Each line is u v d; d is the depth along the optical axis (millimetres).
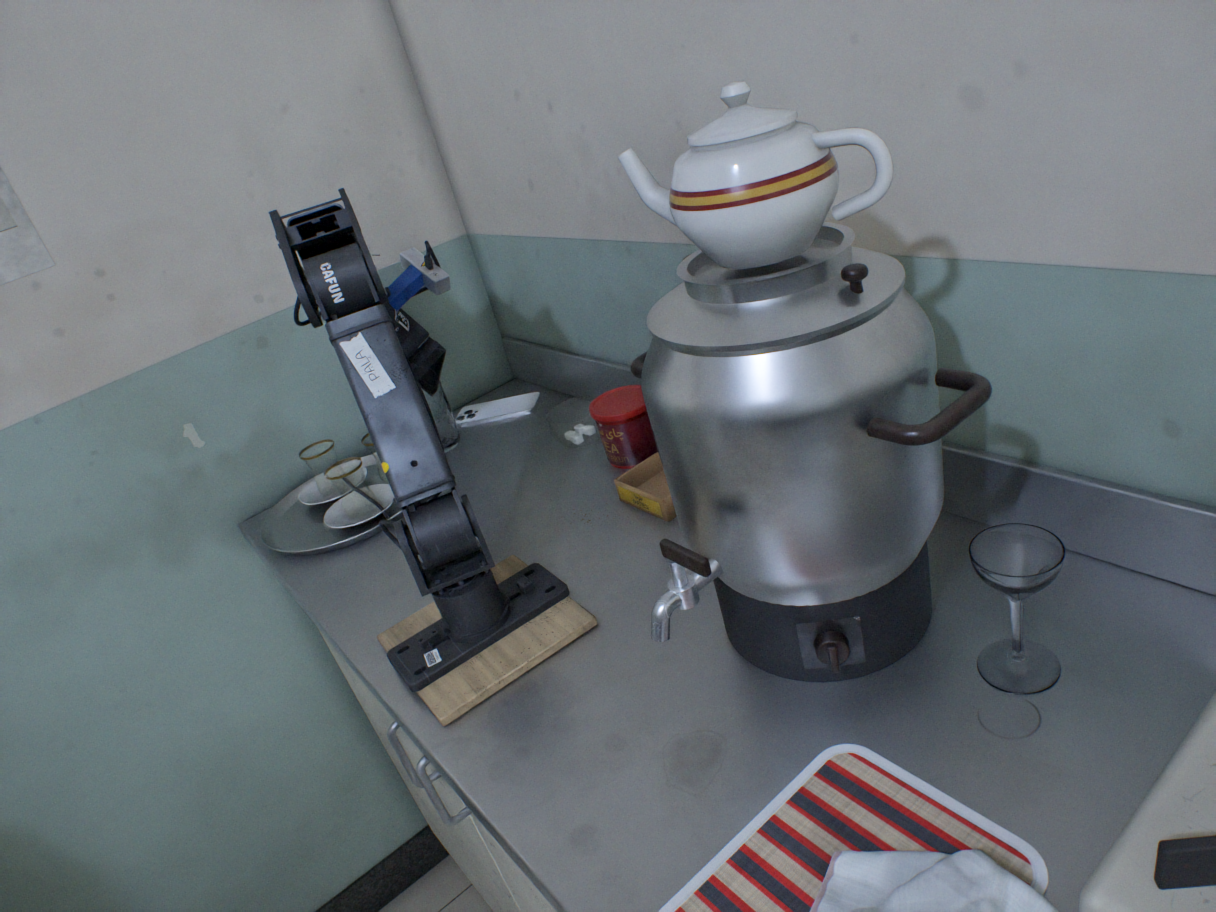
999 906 466
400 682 830
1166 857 406
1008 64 594
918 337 568
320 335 1293
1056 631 668
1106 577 705
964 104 635
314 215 840
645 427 1072
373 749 1532
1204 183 533
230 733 1354
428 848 1658
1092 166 584
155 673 1257
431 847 1662
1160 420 633
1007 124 616
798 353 540
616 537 961
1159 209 563
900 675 672
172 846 1336
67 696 1186
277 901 1481
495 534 1038
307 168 1222
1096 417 674
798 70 737
